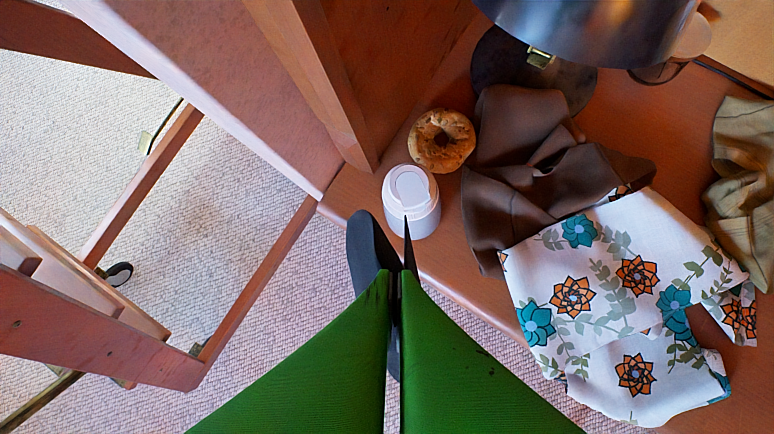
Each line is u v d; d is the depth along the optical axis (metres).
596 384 0.456
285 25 0.214
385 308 0.107
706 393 0.395
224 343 1.117
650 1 0.174
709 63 0.518
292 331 1.252
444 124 0.504
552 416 0.067
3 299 0.429
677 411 0.409
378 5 0.290
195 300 1.290
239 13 0.233
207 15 0.214
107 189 1.378
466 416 0.067
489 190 0.483
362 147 0.419
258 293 1.138
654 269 0.461
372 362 0.082
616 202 0.465
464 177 0.497
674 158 0.500
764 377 0.449
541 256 0.461
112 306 0.663
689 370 0.424
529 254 0.459
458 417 0.066
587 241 0.466
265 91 0.298
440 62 0.527
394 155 0.525
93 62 0.384
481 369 0.080
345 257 1.281
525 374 1.185
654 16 0.180
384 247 0.144
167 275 1.310
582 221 0.469
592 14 0.179
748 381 0.450
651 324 0.445
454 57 0.543
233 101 0.272
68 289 0.673
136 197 1.198
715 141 0.494
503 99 0.482
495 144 0.501
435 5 0.393
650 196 0.453
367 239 0.159
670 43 0.198
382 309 0.105
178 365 0.928
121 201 1.172
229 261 1.304
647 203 0.451
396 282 0.130
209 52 0.230
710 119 0.505
